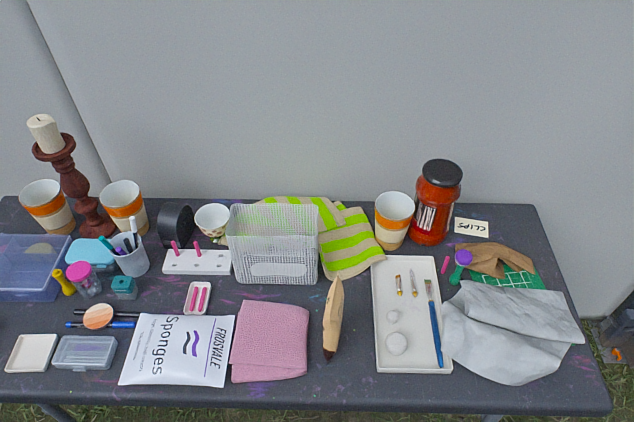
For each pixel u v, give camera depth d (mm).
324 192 1102
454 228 985
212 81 885
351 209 994
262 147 1003
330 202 1026
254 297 872
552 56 831
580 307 1464
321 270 913
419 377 768
